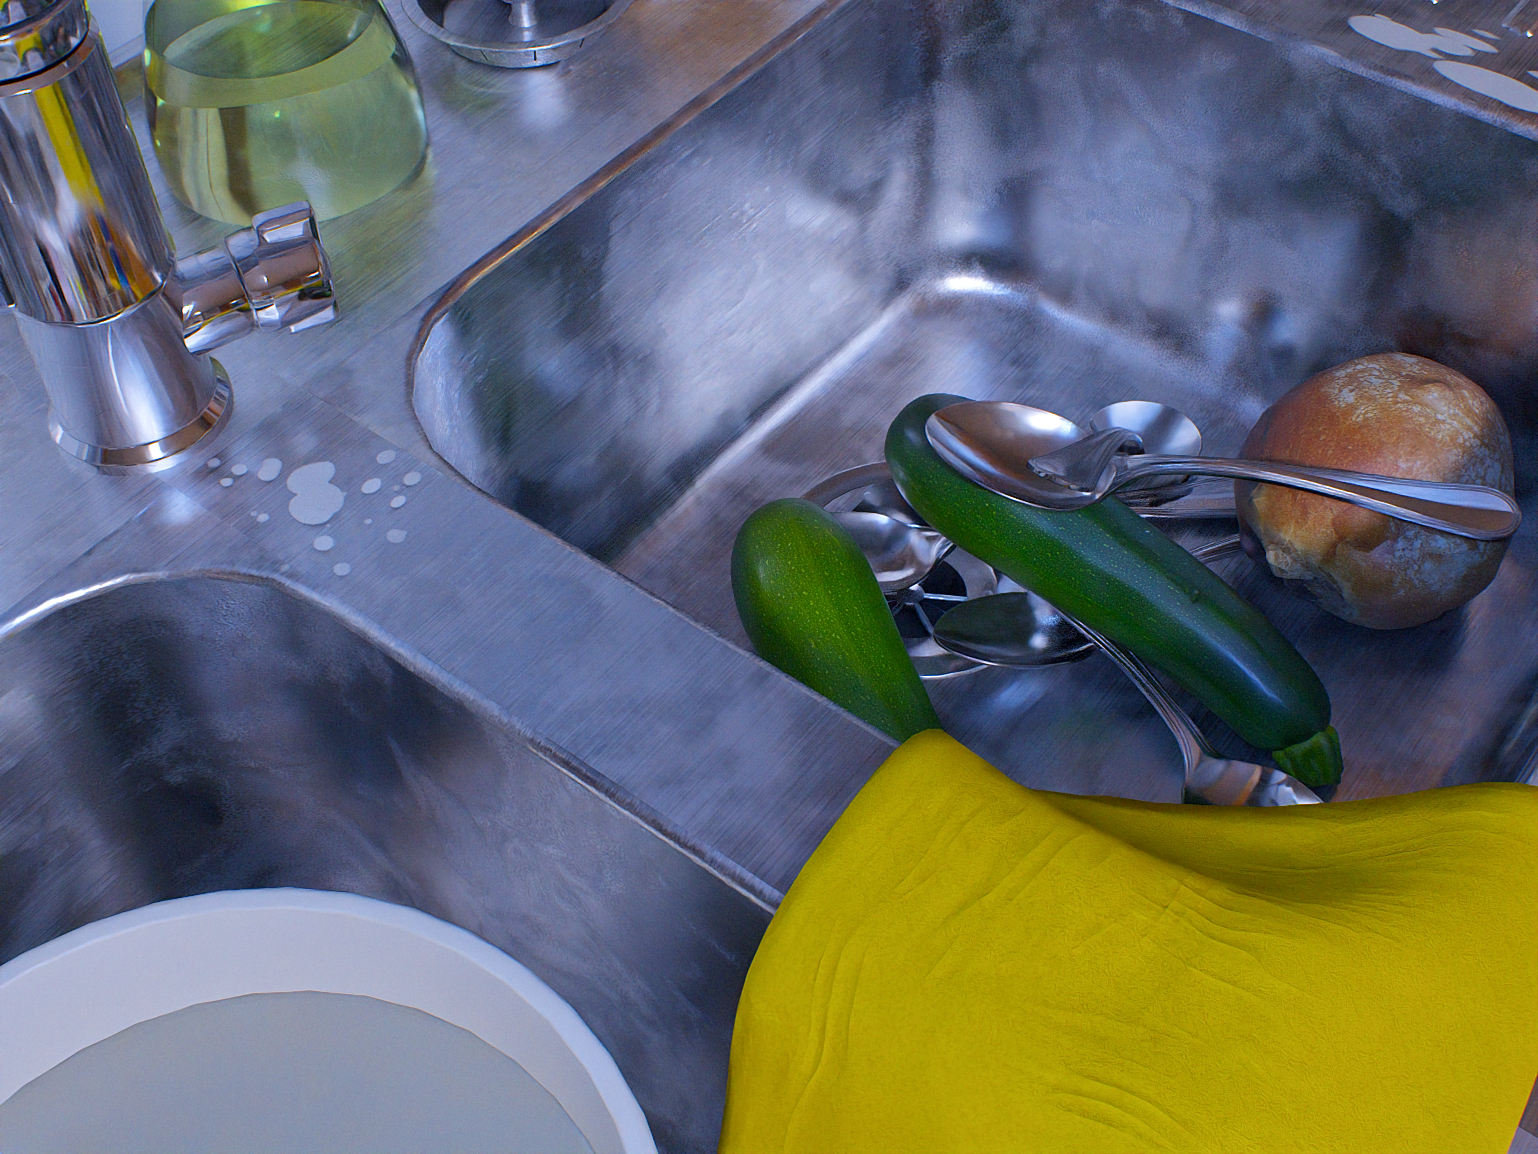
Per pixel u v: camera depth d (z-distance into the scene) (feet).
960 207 2.558
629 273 2.113
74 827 1.770
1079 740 2.143
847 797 1.468
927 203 2.543
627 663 1.560
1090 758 2.126
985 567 2.391
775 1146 1.399
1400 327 2.283
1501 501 2.068
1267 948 1.343
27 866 1.741
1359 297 2.295
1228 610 2.069
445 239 1.933
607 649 1.570
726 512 2.384
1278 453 2.169
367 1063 1.522
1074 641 2.222
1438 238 2.180
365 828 1.855
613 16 2.103
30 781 1.699
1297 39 2.154
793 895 1.391
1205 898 1.392
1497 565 2.159
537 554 1.642
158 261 1.607
